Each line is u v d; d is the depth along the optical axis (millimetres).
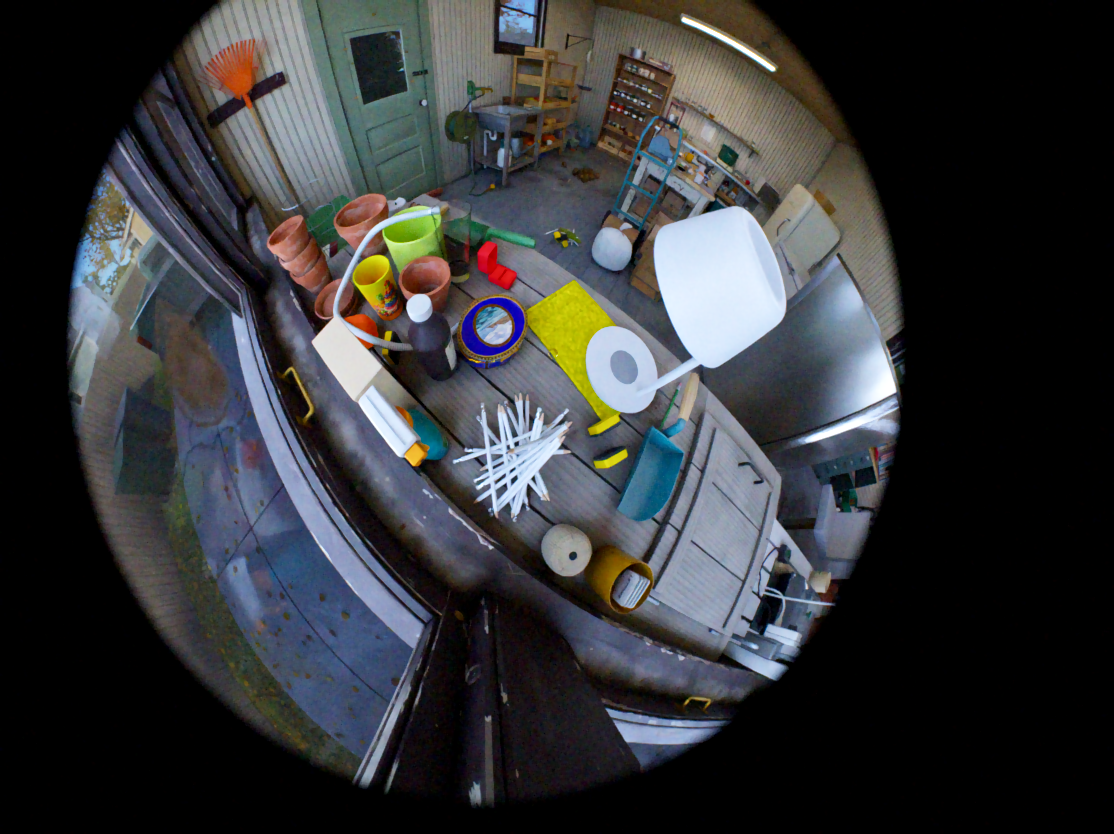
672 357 471
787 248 1038
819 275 354
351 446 331
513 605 233
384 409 200
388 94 1165
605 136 3113
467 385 443
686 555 264
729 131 1426
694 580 234
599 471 372
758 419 707
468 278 557
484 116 1783
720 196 2042
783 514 737
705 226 160
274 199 1044
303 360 394
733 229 128
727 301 149
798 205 777
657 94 1912
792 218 897
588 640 194
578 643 194
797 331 515
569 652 167
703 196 1184
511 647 136
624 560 238
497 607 205
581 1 1101
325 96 843
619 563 237
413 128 1556
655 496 322
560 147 2763
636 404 404
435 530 284
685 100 1670
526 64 1676
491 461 355
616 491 354
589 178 2519
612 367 437
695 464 344
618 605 210
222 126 444
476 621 181
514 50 1454
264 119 640
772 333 697
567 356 465
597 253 1701
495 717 50
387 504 297
